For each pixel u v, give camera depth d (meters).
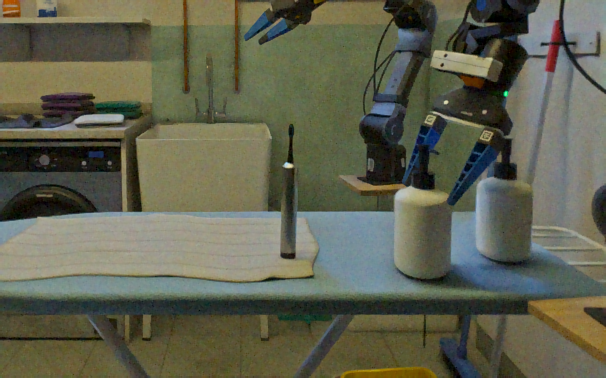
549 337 1.665
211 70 2.654
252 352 2.144
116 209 2.191
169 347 2.184
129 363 0.830
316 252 0.805
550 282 0.699
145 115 2.670
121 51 2.731
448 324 2.292
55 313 0.672
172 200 2.175
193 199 2.174
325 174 2.760
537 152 1.542
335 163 2.755
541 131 1.537
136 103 2.511
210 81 2.474
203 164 2.154
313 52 2.715
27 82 2.747
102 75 2.741
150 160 2.154
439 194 0.705
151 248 0.830
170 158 2.152
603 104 1.412
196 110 2.680
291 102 2.734
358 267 0.753
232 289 0.682
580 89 1.508
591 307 0.587
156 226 0.941
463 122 0.738
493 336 2.038
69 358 2.106
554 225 1.636
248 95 2.734
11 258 0.790
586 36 1.457
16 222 0.972
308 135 2.746
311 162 2.756
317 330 2.318
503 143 0.697
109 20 2.502
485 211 0.771
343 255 0.799
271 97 2.734
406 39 1.266
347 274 0.728
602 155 1.417
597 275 1.439
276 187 2.767
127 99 2.749
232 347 2.182
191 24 2.718
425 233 0.693
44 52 2.735
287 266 0.753
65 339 2.251
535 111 1.740
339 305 0.665
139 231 0.914
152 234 0.898
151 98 2.747
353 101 2.731
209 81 2.470
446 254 0.701
